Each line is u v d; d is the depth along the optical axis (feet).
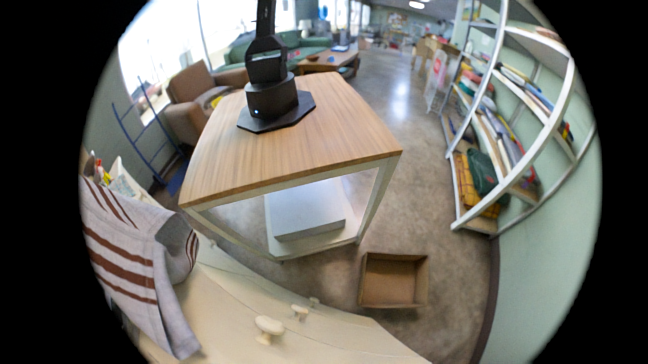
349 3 12.089
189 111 2.468
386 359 0.490
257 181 0.814
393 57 11.837
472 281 2.257
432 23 18.174
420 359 0.461
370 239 2.934
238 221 3.031
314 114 1.175
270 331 0.395
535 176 1.308
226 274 1.099
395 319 2.046
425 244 2.840
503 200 2.354
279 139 1.007
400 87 7.075
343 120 1.130
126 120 1.393
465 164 3.177
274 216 2.289
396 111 5.553
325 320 1.130
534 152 0.994
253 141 1.003
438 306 2.088
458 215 2.867
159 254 0.202
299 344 0.500
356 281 2.485
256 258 2.627
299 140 0.999
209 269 0.902
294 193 2.527
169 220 0.525
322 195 2.519
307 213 2.339
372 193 1.462
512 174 1.453
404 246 2.839
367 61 9.944
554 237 0.791
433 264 2.592
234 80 3.880
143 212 0.275
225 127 1.126
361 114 1.185
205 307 0.380
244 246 1.476
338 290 2.391
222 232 1.118
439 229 3.008
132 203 0.227
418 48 8.096
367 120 1.139
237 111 1.270
